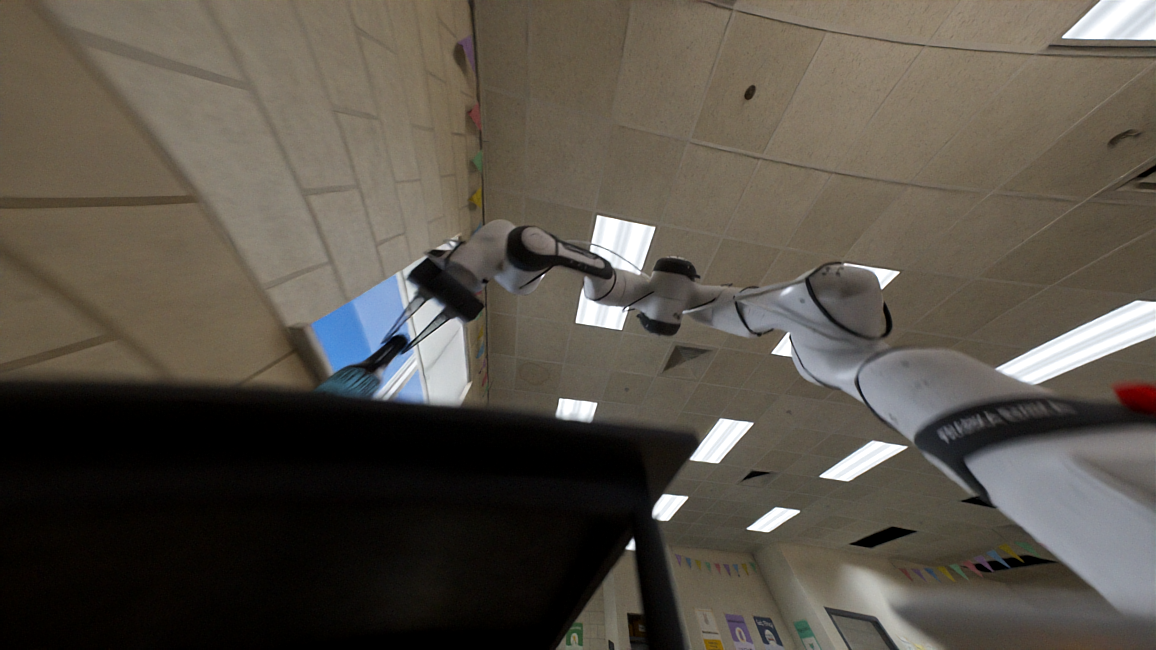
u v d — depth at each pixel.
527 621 0.605
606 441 0.229
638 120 1.895
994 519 5.270
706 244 2.396
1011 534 5.540
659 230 2.324
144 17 0.524
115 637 0.449
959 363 0.328
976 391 0.304
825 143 1.995
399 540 0.343
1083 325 2.911
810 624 5.553
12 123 0.442
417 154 1.211
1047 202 2.285
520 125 1.908
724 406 3.687
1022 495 0.268
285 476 0.197
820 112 1.898
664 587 0.179
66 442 0.203
